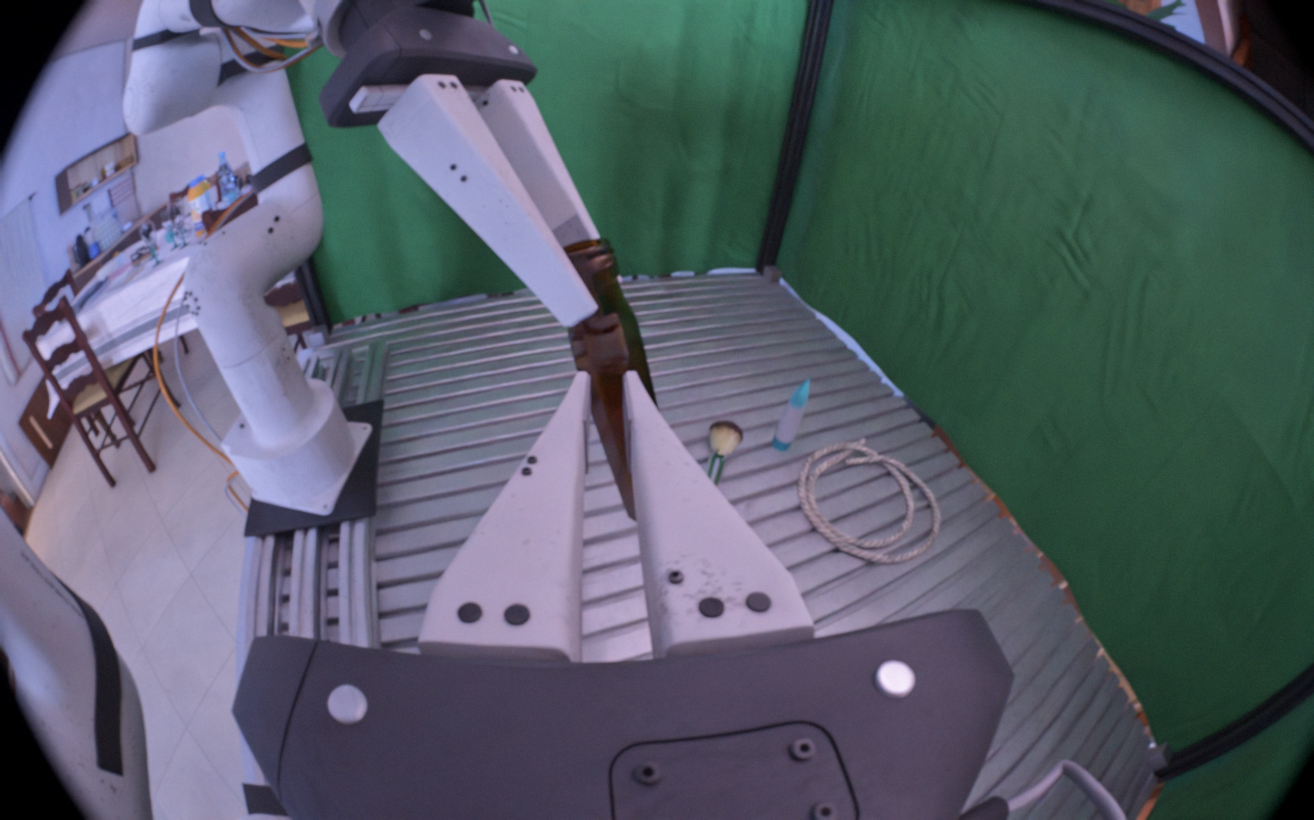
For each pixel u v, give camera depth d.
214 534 0.962
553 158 0.190
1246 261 0.156
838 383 0.681
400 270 0.662
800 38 0.611
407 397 0.548
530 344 0.662
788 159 0.753
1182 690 0.214
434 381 0.578
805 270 0.844
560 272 0.175
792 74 0.662
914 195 0.572
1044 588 0.425
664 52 0.570
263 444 0.318
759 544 0.085
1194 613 0.229
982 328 0.528
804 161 0.775
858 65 0.562
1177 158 0.199
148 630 0.597
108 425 0.922
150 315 0.847
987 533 0.488
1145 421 0.316
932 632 0.056
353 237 0.579
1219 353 0.215
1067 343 0.403
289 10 0.120
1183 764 0.145
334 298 0.624
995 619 0.396
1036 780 0.244
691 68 0.606
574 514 0.094
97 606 0.489
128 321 0.777
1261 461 0.162
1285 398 0.129
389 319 0.678
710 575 0.076
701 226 0.833
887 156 0.595
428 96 0.121
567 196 0.194
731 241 0.893
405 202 0.587
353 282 0.631
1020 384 0.476
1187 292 0.237
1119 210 0.292
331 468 0.374
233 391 0.276
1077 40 0.241
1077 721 0.289
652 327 0.731
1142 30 0.140
